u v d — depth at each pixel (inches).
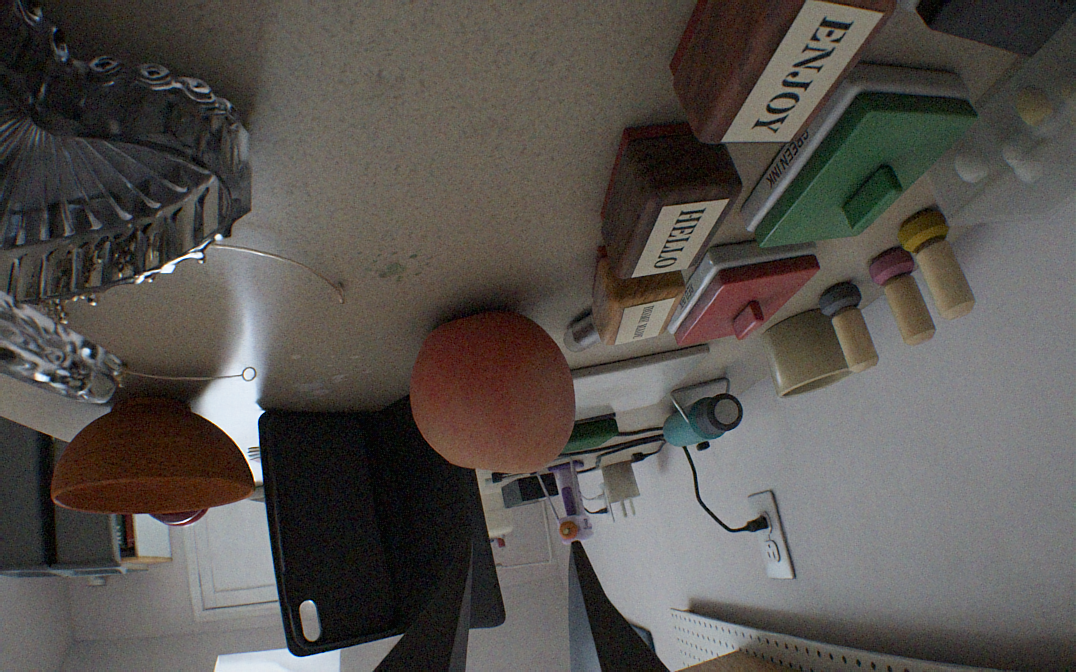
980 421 13.80
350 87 5.11
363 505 14.38
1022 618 12.21
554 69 5.54
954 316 10.44
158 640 97.64
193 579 103.99
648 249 7.38
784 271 10.41
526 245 8.95
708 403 19.67
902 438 17.24
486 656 95.34
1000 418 13.05
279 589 11.98
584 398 18.41
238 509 111.30
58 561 61.36
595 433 22.30
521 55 5.27
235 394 11.98
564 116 6.28
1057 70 6.49
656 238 7.13
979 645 13.86
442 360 9.79
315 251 7.64
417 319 10.61
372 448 14.91
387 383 13.66
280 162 5.80
